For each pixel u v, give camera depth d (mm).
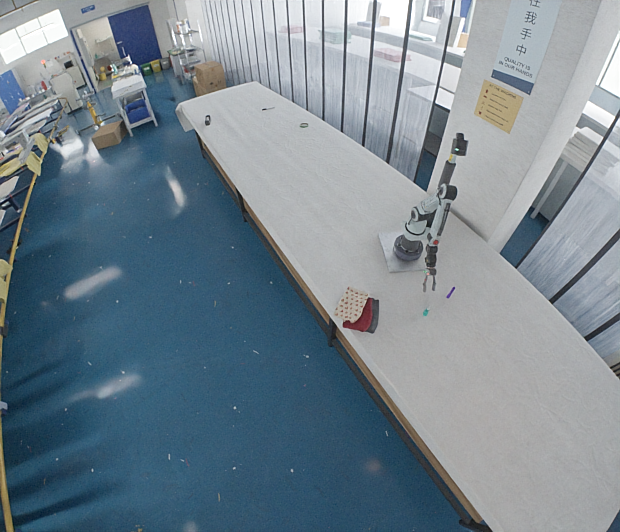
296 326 2245
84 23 5461
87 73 6542
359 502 1457
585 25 666
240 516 1411
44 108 4320
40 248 2902
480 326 1331
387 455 1633
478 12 1028
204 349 2135
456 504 1288
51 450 1548
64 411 1757
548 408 1035
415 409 1114
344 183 2044
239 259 2671
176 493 1479
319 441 1715
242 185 2071
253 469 1604
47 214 3326
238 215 3039
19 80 6673
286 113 2838
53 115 6478
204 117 2912
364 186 2019
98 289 2498
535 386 1109
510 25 938
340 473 1580
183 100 5448
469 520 1213
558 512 739
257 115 2840
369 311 1378
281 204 1923
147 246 2821
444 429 1048
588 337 1479
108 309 2358
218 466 1610
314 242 1706
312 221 1815
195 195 3296
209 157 3817
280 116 2794
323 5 2246
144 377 1982
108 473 1511
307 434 1746
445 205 1117
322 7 2273
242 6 3519
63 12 4926
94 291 2484
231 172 2188
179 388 1940
